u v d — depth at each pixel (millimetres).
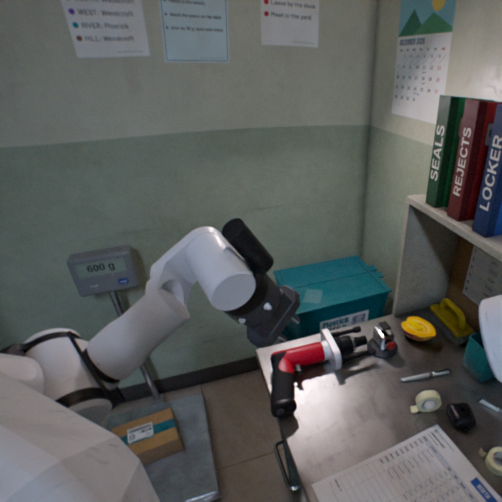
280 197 1398
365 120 1399
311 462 625
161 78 997
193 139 1137
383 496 574
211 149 1183
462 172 690
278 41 1102
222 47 1034
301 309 1174
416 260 972
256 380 1722
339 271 1408
